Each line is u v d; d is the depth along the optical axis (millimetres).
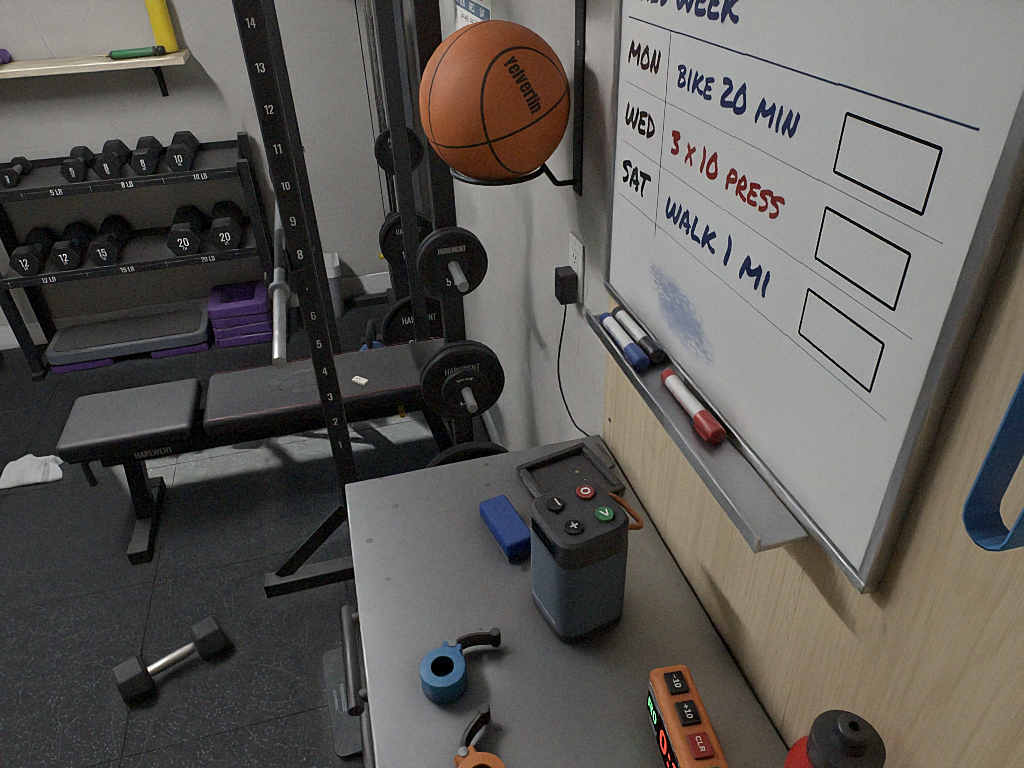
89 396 2204
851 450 577
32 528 2374
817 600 683
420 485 1146
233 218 3174
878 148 494
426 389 1780
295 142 2216
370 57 2889
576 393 1493
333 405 1808
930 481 516
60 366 3136
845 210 536
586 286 1312
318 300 1649
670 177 801
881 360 526
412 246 2491
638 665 868
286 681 1876
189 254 2998
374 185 3396
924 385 484
